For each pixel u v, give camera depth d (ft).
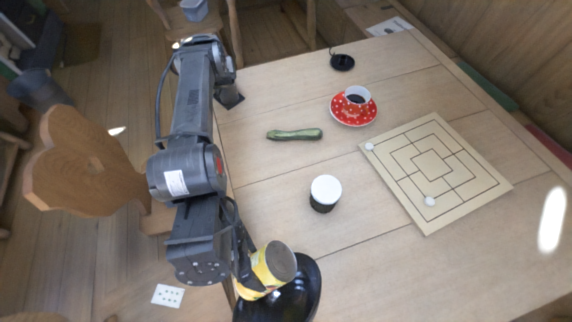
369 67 2.897
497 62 3.902
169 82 6.472
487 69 4.082
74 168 2.193
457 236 1.865
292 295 1.651
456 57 4.425
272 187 2.119
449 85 2.706
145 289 2.601
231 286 3.918
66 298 3.893
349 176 2.154
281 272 1.314
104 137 2.686
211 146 0.836
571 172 2.116
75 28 7.932
